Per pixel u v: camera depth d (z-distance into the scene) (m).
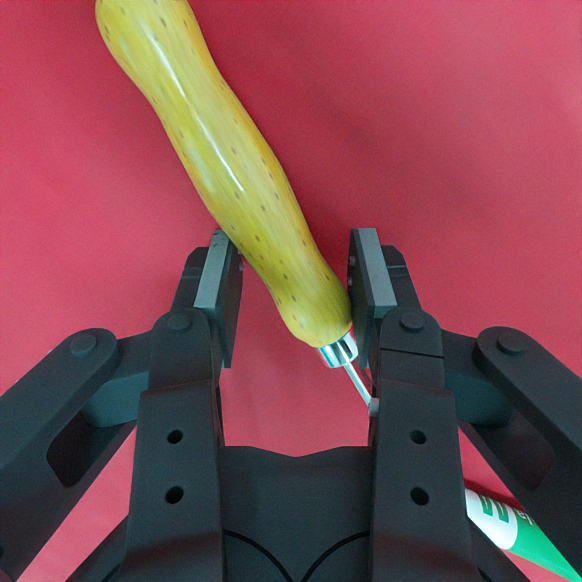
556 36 0.122
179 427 0.069
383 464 0.064
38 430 0.075
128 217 0.143
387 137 0.131
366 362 0.112
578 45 0.122
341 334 0.123
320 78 0.127
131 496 0.061
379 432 0.068
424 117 0.129
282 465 0.071
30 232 0.146
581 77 0.124
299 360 0.157
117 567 0.060
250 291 0.149
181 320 0.093
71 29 0.126
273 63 0.126
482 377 0.088
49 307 0.155
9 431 0.075
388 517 0.058
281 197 0.111
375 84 0.127
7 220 0.145
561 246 0.139
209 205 0.113
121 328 0.156
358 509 0.065
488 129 0.129
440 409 0.071
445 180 0.134
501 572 0.059
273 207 0.110
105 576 0.059
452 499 0.060
